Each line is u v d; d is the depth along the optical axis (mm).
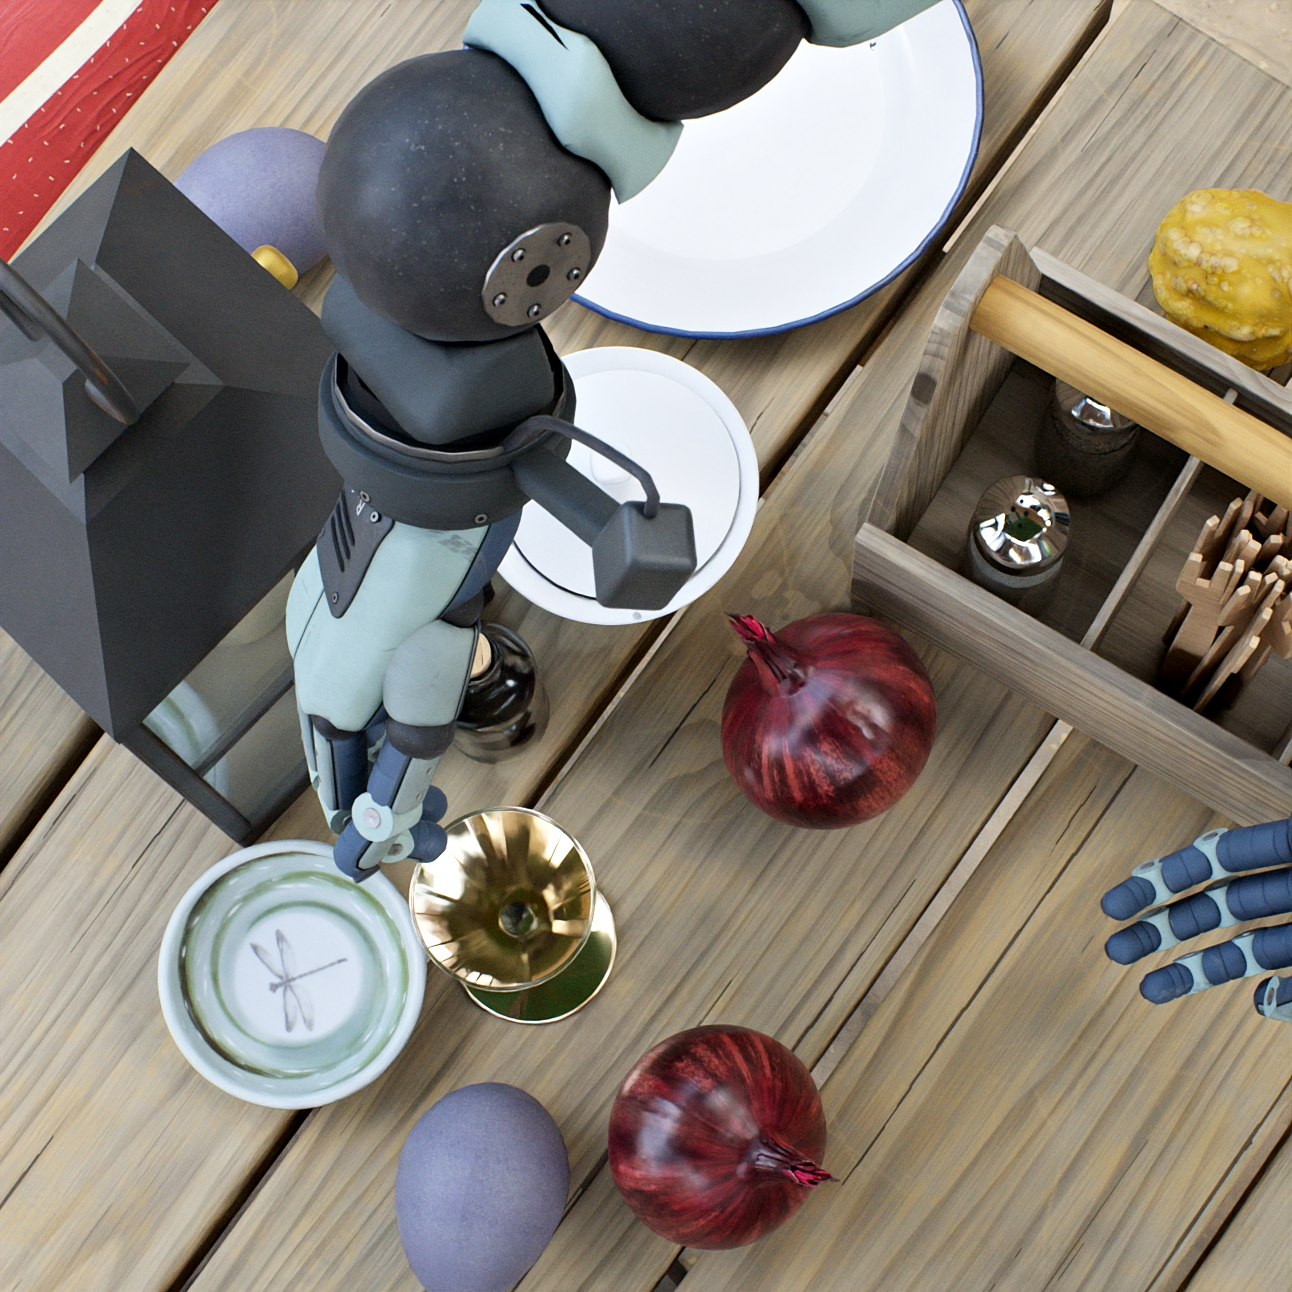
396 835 790
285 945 1019
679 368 993
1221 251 1007
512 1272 958
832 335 1070
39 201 1381
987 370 988
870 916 1019
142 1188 1009
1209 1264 985
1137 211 1075
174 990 1004
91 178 1100
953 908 1019
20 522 816
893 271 1051
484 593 1036
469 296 658
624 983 1018
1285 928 919
